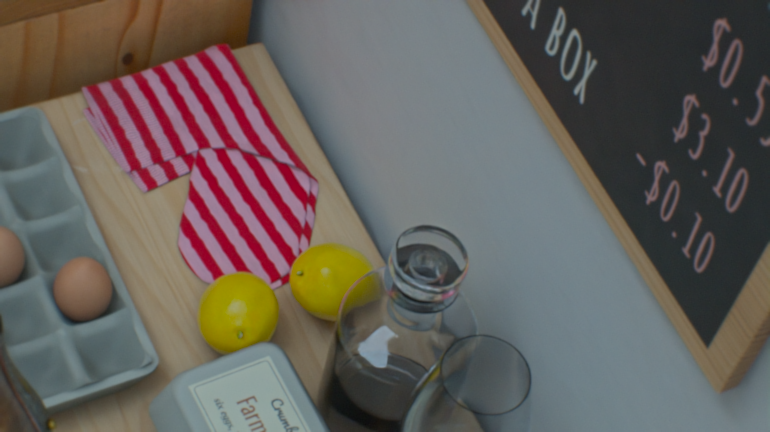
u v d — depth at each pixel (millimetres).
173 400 1217
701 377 1038
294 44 1492
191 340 1331
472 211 1263
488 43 1163
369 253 1399
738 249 922
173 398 1217
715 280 951
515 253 1218
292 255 1382
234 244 1380
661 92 945
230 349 1290
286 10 1486
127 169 1406
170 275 1361
